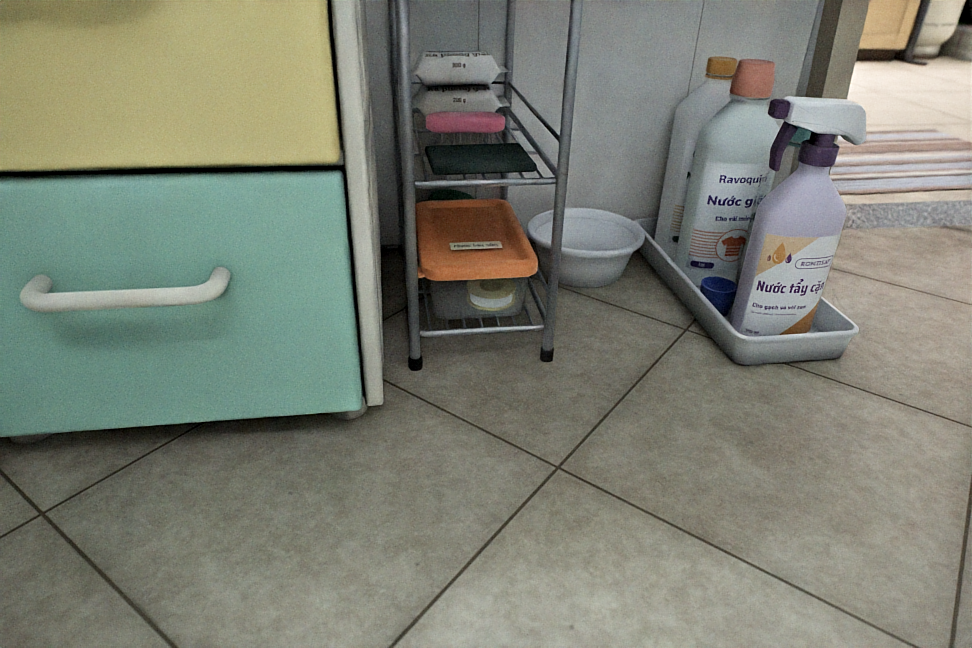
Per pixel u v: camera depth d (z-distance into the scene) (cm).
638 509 54.5
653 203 100.9
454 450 60.2
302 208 48.8
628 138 95.0
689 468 58.9
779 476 58.3
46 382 53.0
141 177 46.4
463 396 67.3
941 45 284.1
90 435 60.9
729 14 88.3
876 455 61.0
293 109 45.1
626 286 89.2
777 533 52.7
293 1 41.8
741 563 50.1
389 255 96.1
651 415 65.3
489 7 83.4
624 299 86.0
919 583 48.9
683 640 44.5
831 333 71.8
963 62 266.4
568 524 53.0
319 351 55.3
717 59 84.3
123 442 60.2
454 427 63.0
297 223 49.3
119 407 55.2
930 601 47.5
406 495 55.3
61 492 54.7
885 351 76.5
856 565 50.1
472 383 69.3
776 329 73.4
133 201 46.7
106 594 46.5
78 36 41.1
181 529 51.7
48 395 53.6
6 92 42.0
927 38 264.9
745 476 58.2
